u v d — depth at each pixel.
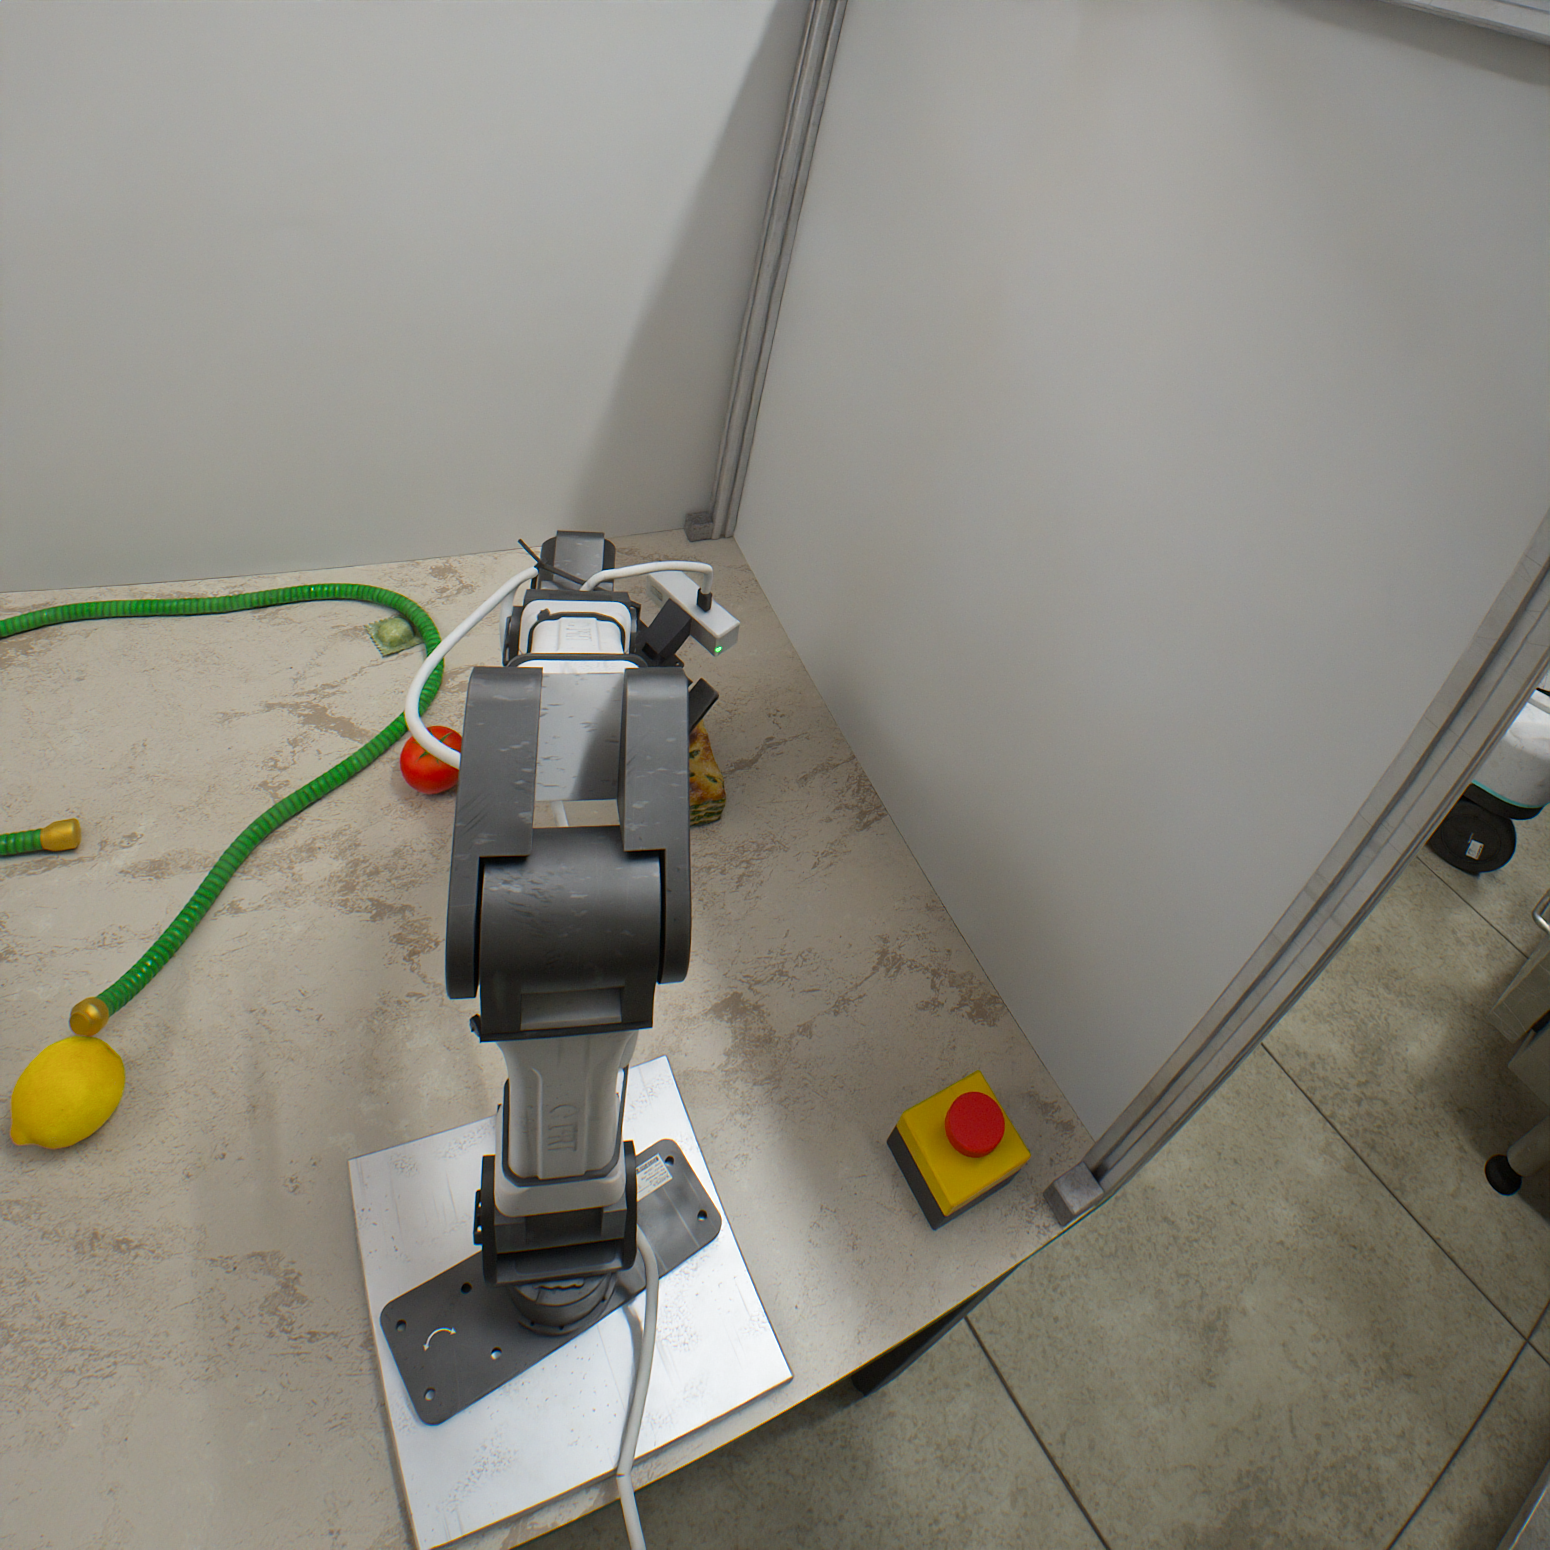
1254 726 0.474
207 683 0.693
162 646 0.708
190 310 0.706
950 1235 0.468
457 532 0.937
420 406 0.860
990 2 0.706
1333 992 1.339
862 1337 0.401
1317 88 0.463
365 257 0.776
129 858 0.530
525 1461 0.295
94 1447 0.232
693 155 0.917
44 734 0.585
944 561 0.732
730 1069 0.543
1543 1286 0.881
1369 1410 0.738
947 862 0.711
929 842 0.734
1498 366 0.378
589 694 0.356
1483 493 0.380
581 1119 0.314
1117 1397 0.747
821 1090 0.544
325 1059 0.464
